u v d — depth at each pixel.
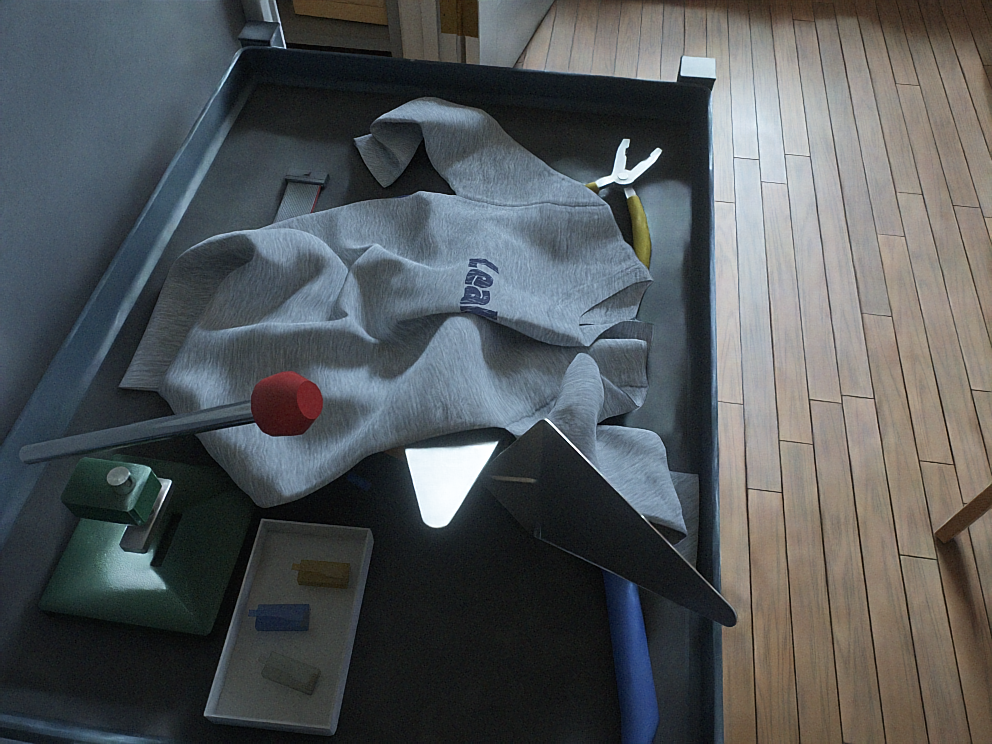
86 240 0.551
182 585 0.404
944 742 1.138
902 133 1.950
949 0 2.310
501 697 0.383
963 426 1.451
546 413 0.454
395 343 0.491
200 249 0.527
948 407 1.476
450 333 0.450
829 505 1.359
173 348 0.505
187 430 0.312
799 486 1.380
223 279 0.537
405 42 1.845
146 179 0.616
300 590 0.413
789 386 1.505
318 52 0.656
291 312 0.493
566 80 0.641
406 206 0.576
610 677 0.388
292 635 0.399
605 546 0.388
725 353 1.552
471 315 0.467
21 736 0.357
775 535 1.327
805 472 1.397
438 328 0.465
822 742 1.139
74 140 0.525
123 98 0.573
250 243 0.502
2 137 0.461
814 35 2.205
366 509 0.442
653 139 0.632
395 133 0.624
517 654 0.395
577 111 0.654
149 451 0.464
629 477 0.428
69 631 0.403
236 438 0.432
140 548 0.384
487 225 0.545
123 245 0.525
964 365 1.536
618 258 0.547
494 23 1.864
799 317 1.605
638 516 0.362
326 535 0.430
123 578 0.407
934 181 1.846
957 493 1.371
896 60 2.133
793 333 1.581
